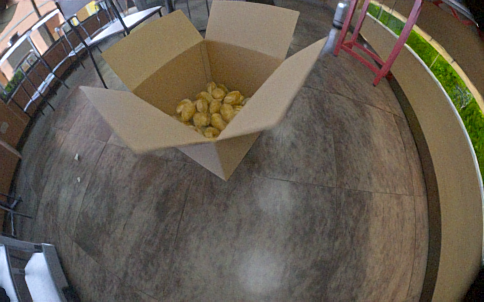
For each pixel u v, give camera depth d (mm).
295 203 565
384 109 791
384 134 696
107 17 1631
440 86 440
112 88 970
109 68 1157
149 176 632
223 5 480
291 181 607
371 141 677
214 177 625
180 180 622
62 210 526
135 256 468
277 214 549
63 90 1157
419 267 306
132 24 504
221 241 510
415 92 660
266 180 613
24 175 617
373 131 707
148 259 468
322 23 1543
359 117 754
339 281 397
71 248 434
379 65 1041
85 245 458
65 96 1069
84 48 1534
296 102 801
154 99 564
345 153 652
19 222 397
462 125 281
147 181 621
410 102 702
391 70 886
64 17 286
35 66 776
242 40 530
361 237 469
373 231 471
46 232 439
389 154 635
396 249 404
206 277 446
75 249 437
